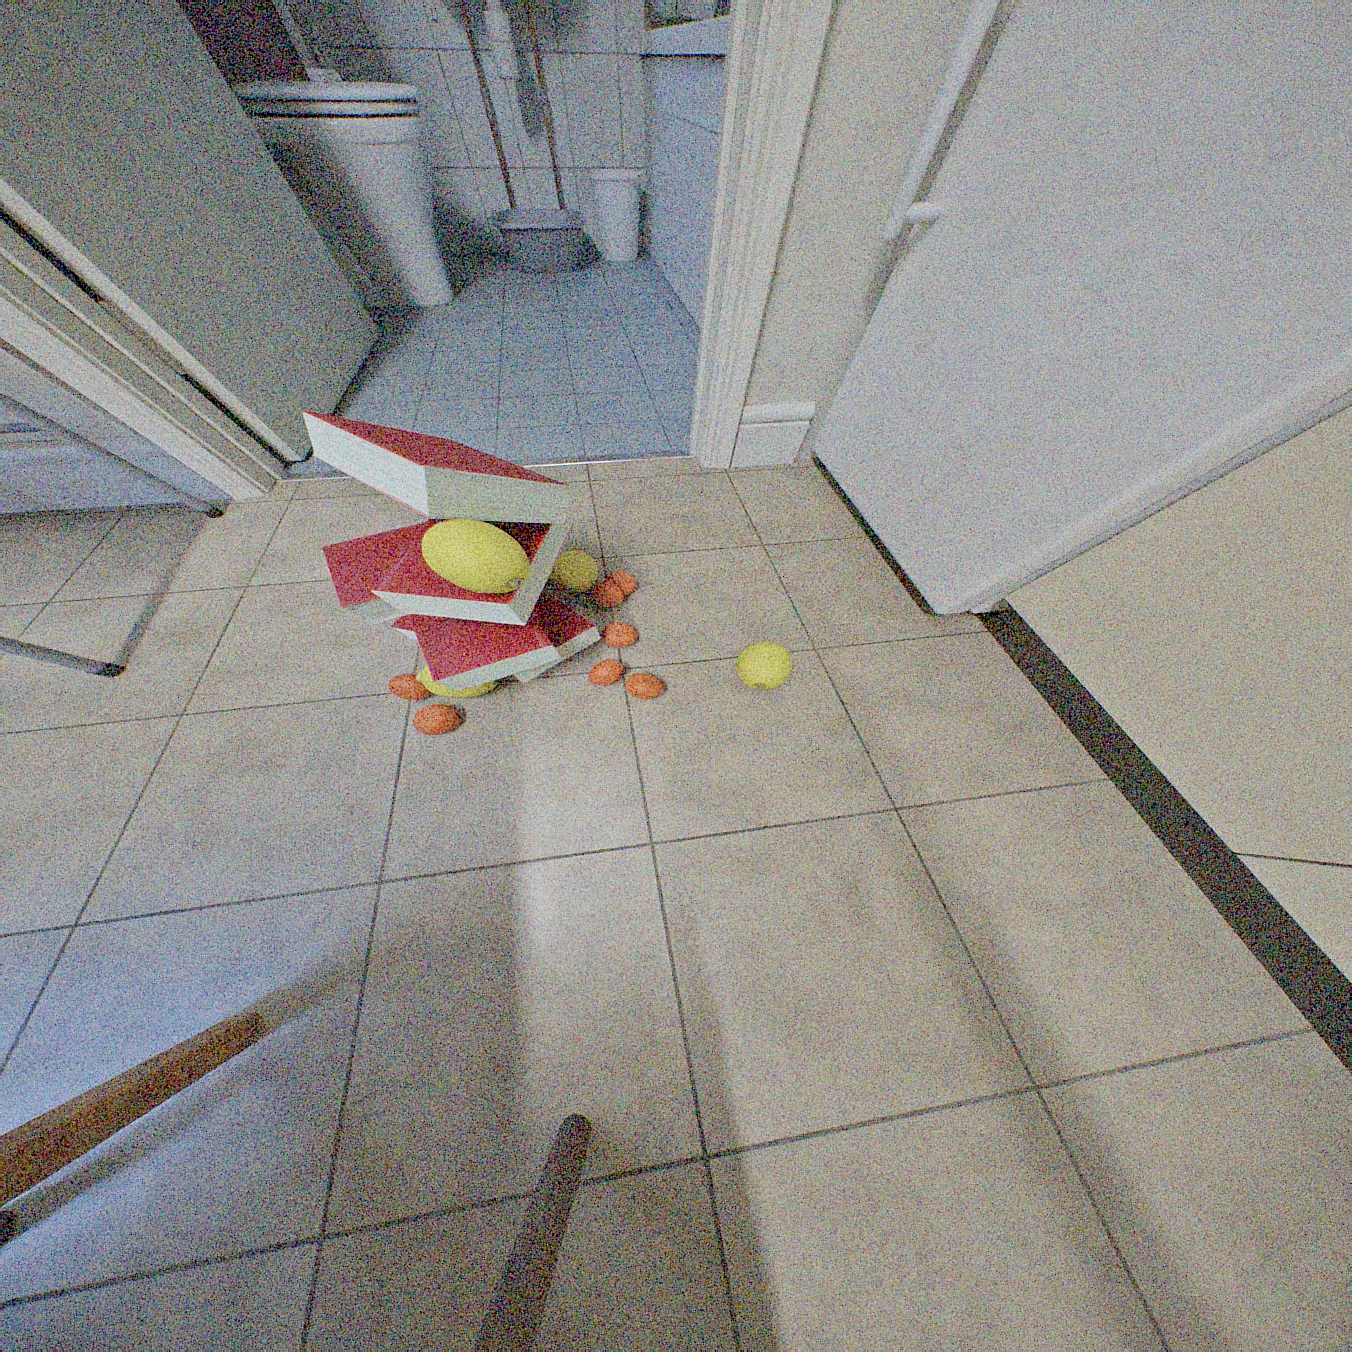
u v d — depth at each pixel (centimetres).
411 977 35.6
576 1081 32.1
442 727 46.1
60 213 47.0
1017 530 41.5
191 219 63.0
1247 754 31.6
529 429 88.0
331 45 117.1
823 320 57.7
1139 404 30.6
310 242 90.4
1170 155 26.8
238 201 72.4
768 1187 29.2
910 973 36.2
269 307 76.0
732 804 44.2
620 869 40.5
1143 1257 27.7
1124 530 37.7
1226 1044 33.8
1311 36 21.3
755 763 46.8
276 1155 29.7
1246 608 30.2
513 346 113.0
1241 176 24.3
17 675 52.0
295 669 53.1
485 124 134.0
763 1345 25.6
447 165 141.5
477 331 118.8
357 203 105.1
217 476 68.3
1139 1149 30.5
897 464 56.2
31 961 35.8
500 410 92.5
